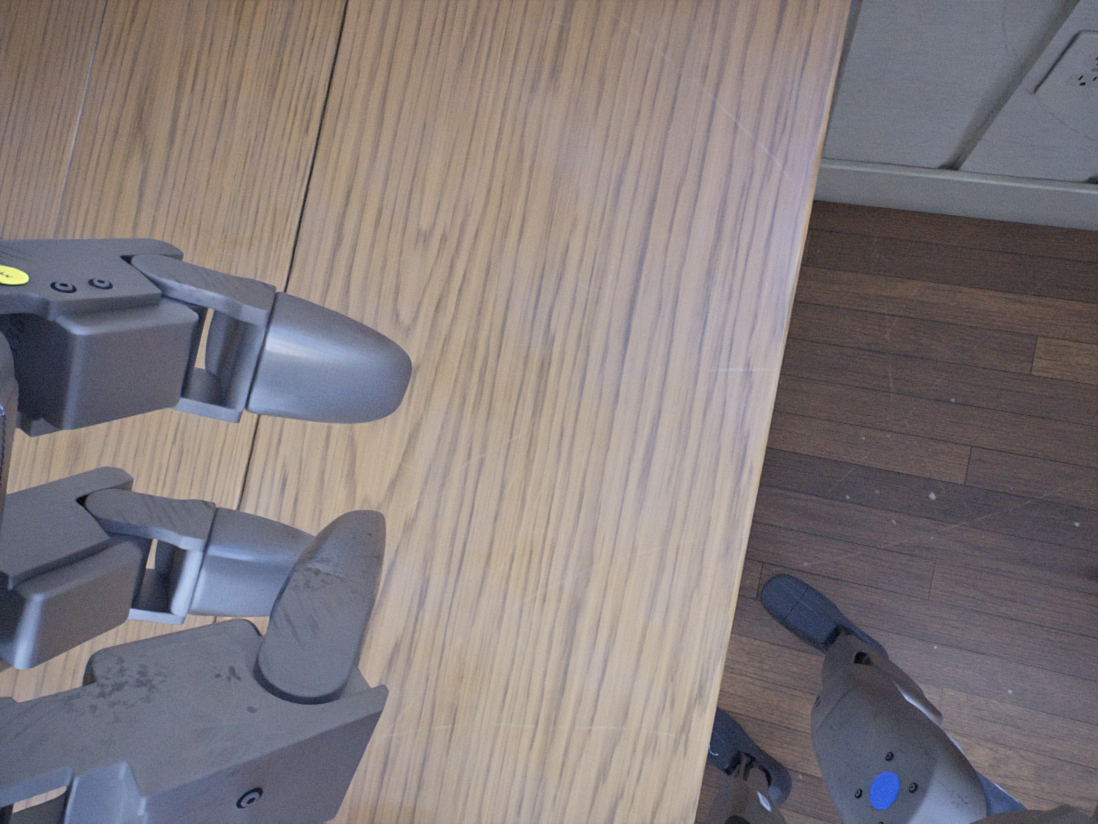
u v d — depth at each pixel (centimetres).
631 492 33.8
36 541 14.9
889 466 114.8
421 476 36.3
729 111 34.2
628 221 34.9
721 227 33.8
